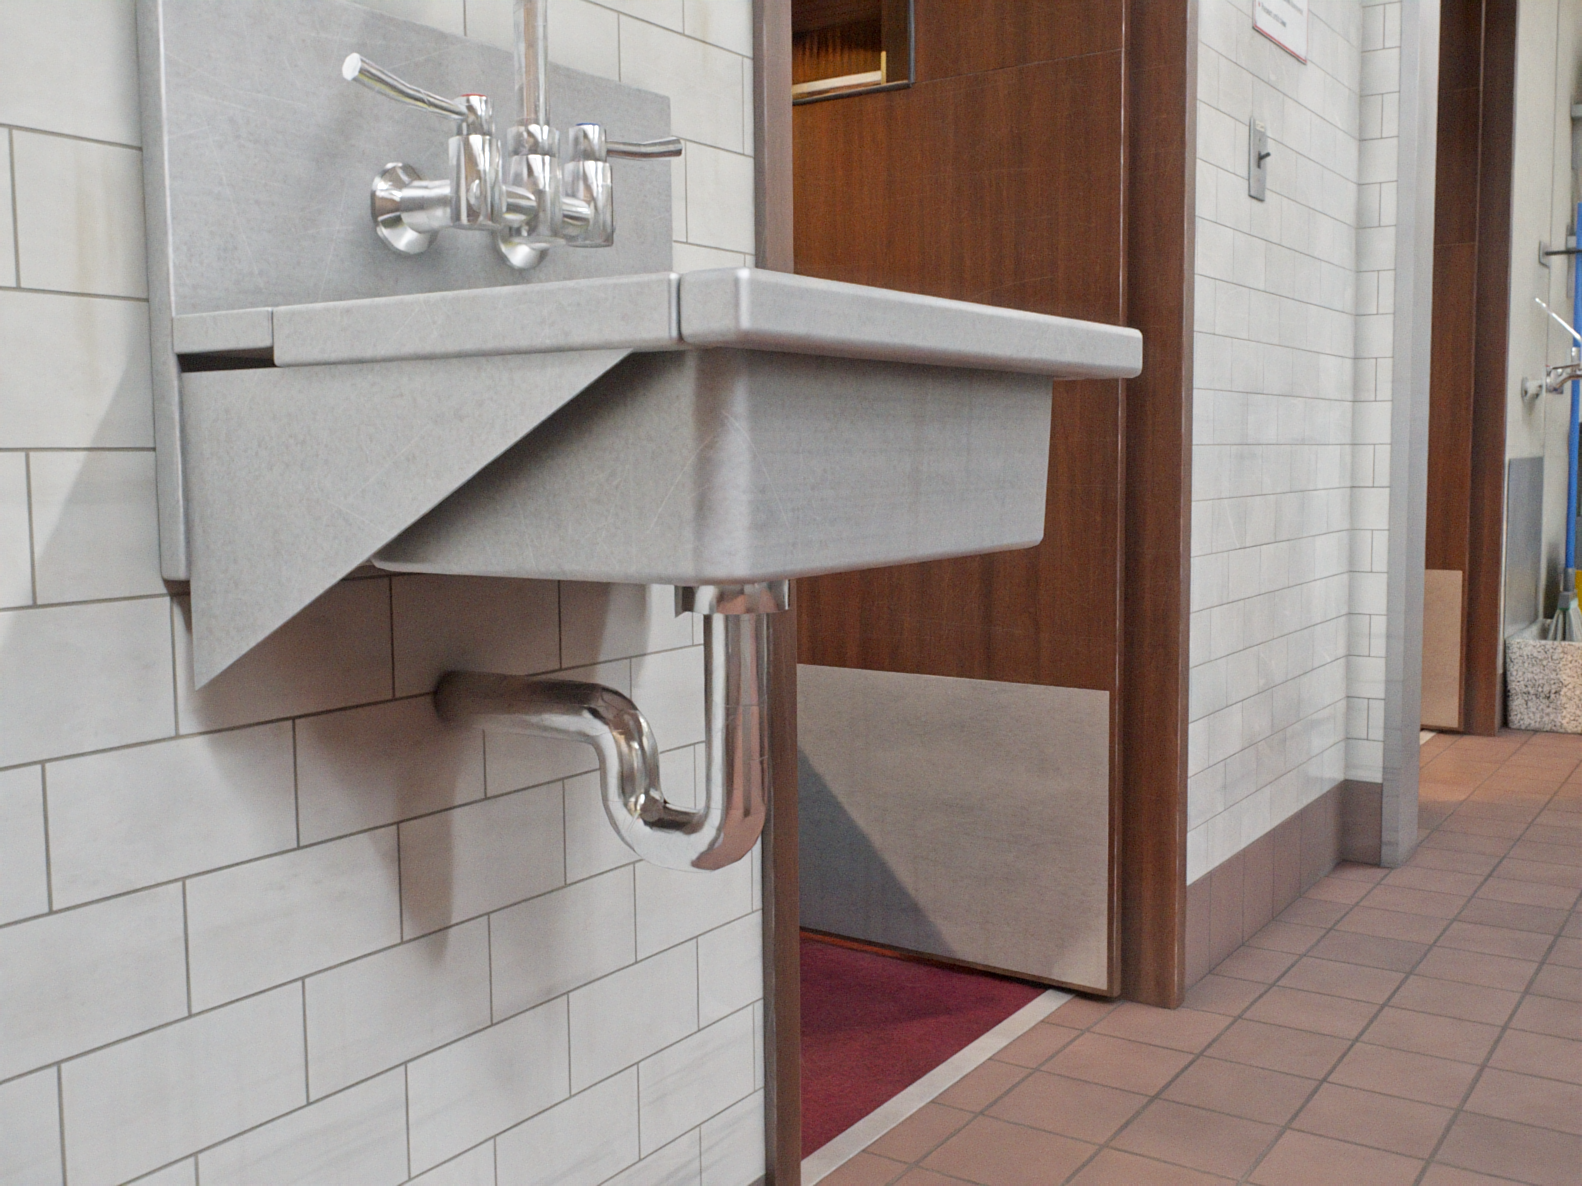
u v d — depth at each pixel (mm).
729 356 679
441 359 718
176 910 861
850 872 2447
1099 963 2207
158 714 847
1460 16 4095
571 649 1123
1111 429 2136
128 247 820
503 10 1040
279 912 919
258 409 793
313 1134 946
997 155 2205
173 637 852
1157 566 2152
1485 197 4127
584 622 1133
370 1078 982
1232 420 2324
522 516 746
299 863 929
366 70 836
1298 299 2578
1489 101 4104
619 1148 1192
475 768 1048
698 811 916
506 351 690
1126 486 2168
